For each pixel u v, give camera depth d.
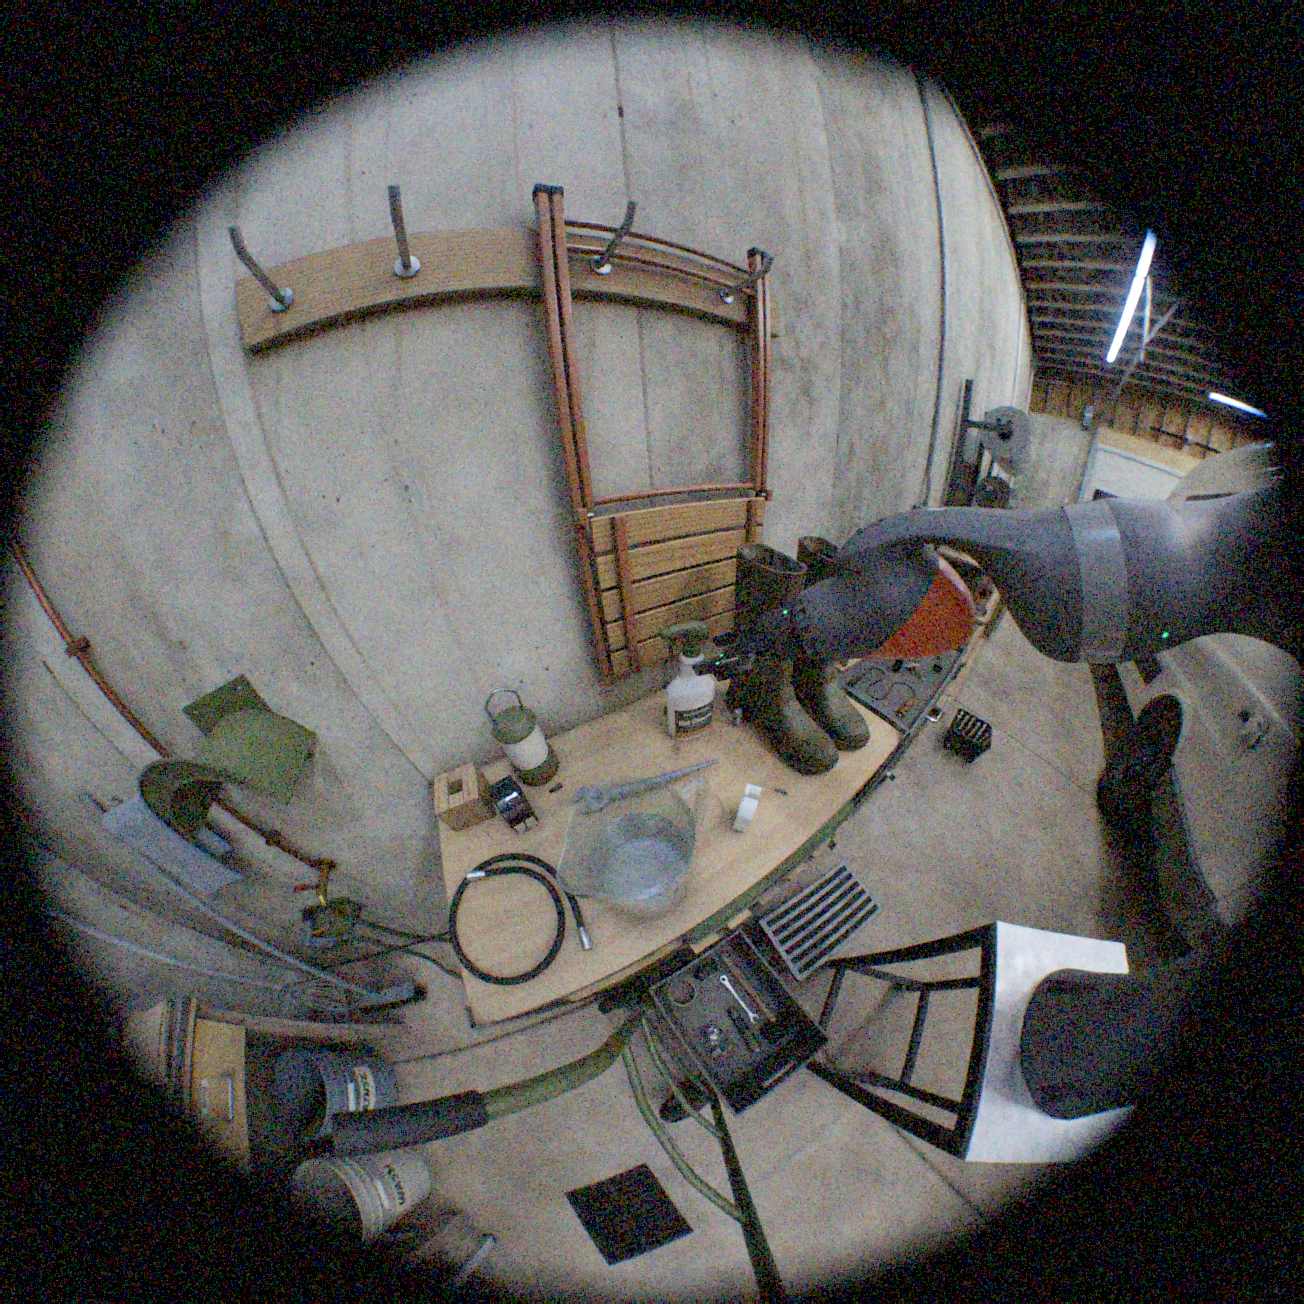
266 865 0.376
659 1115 0.377
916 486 0.995
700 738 0.636
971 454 1.261
